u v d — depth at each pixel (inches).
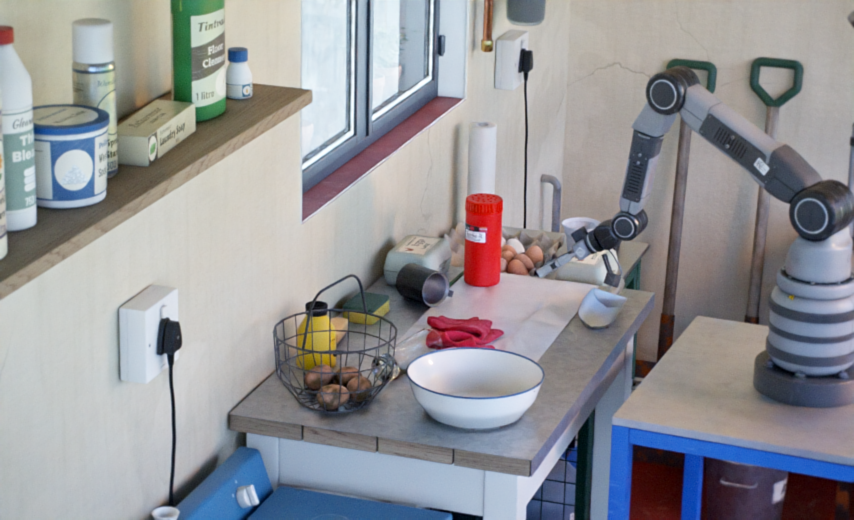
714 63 225.59
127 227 133.76
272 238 156.70
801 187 157.61
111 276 132.48
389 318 170.61
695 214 231.00
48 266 107.01
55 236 109.31
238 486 146.78
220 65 130.67
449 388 155.93
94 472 133.47
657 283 234.57
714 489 215.90
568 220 191.06
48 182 112.88
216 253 147.20
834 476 151.91
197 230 143.77
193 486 148.36
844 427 155.88
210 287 146.94
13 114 107.93
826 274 157.78
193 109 127.62
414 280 172.51
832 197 156.65
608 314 171.96
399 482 151.01
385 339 166.27
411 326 169.04
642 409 158.13
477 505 149.60
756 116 225.80
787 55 222.93
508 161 213.26
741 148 159.76
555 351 164.66
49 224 111.11
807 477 229.77
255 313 155.33
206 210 144.77
